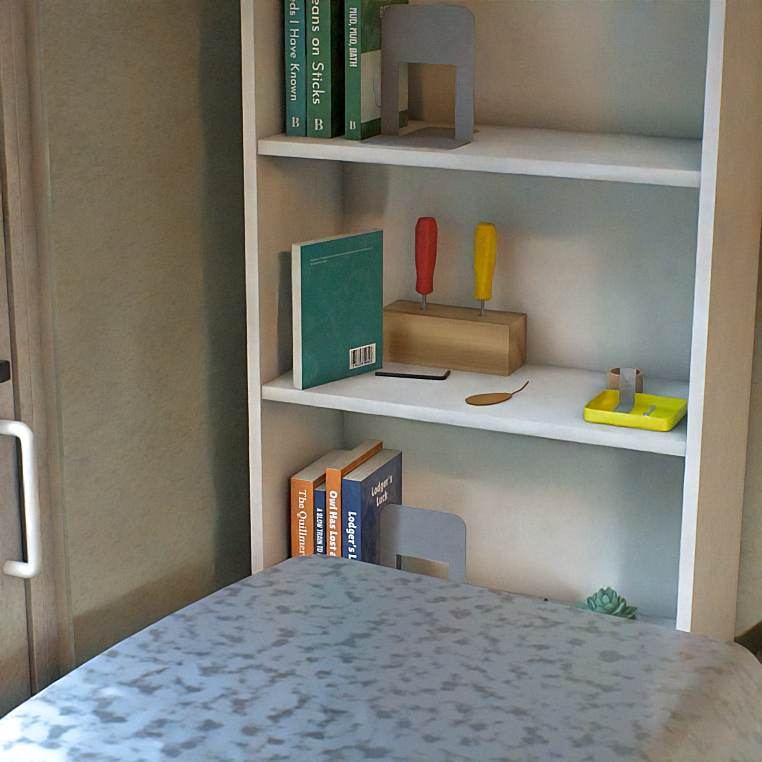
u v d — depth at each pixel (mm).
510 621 1865
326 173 2369
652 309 2284
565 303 2332
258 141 2176
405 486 2505
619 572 2401
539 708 1671
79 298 2137
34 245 2078
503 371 2310
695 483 2050
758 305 2253
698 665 1762
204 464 2480
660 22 2183
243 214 2499
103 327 2195
